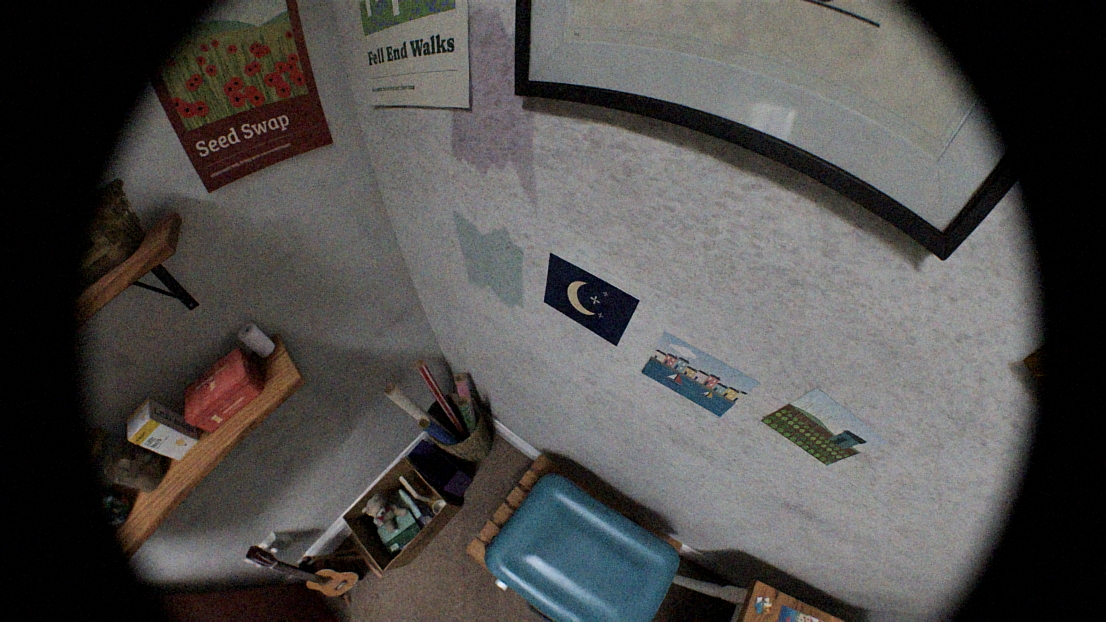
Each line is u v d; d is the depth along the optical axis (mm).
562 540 678
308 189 421
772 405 317
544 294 461
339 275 584
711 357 333
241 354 380
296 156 366
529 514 717
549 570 623
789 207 181
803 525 430
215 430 328
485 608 926
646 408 501
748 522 560
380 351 824
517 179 332
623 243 309
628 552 665
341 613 788
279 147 327
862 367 208
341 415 778
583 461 960
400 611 857
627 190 263
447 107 306
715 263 257
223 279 346
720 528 682
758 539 591
